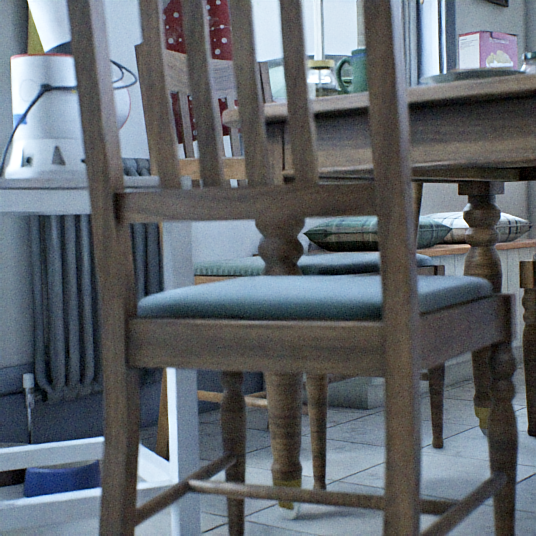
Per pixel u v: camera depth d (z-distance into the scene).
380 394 3.067
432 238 3.333
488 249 2.560
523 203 4.881
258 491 1.481
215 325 1.272
